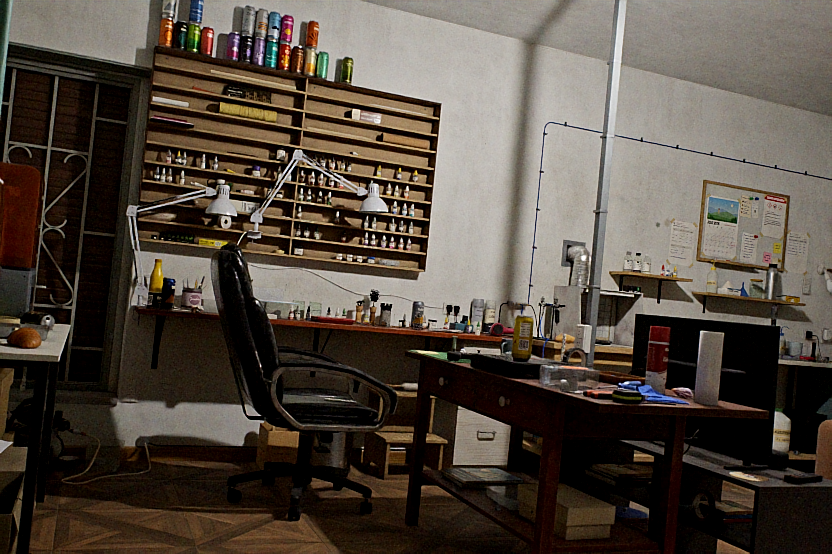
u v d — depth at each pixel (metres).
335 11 4.419
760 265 5.635
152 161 3.984
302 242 4.362
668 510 2.596
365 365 4.519
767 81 5.313
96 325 4.184
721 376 2.742
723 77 5.283
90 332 4.174
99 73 4.113
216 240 4.184
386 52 4.539
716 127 5.477
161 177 4.028
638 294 4.751
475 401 2.907
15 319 2.682
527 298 4.920
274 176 4.297
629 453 3.551
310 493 3.729
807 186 5.814
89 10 3.934
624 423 2.538
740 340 2.735
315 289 4.400
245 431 4.263
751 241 5.598
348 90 4.450
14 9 3.806
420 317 4.300
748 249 5.588
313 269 4.393
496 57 4.811
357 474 4.208
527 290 4.919
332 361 3.901
